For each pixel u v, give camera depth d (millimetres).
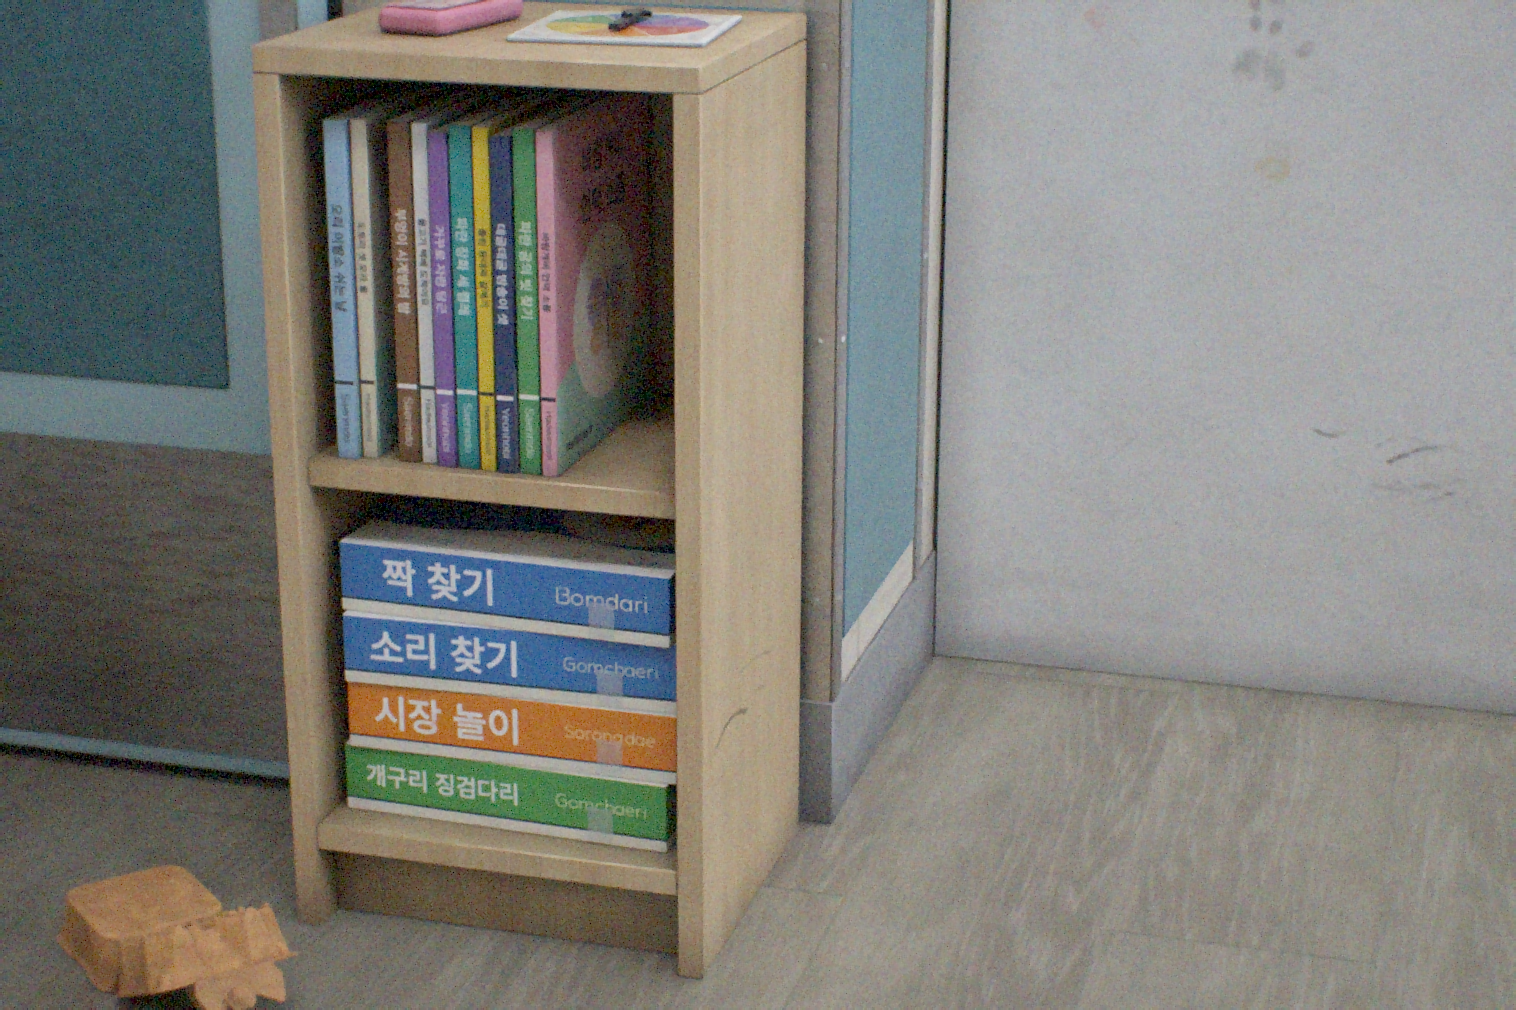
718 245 1680
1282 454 2239
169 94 1927
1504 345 2161
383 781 1860
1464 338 2169
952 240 2261
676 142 1627
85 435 2035
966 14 2201
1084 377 2266
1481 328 2162
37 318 2013
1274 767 2144
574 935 1851
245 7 1894
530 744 1816
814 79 1869
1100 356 2256
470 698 1818
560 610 1777
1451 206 2140
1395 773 2134
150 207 1959
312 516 1797
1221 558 2280
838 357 1928
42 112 1960
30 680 2115
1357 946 1849
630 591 1757
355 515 1868
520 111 1746
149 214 1961
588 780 1809
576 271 1746
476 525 1848
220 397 1993
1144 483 2279
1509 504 2199
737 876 1865
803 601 1990
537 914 1854
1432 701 2267
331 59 1673
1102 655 2336
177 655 2070
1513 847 2002
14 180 1983
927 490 2307
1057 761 2155
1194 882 1944
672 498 1717
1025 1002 1771
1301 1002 1772
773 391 1845
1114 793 2095
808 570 1982
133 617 2070
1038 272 2249
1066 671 2344
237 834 2015
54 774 2120
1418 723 2233
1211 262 2207
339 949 1838
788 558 1928
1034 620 2344
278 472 1771
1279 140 2162
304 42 1698
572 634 1780
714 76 1638
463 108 1762
